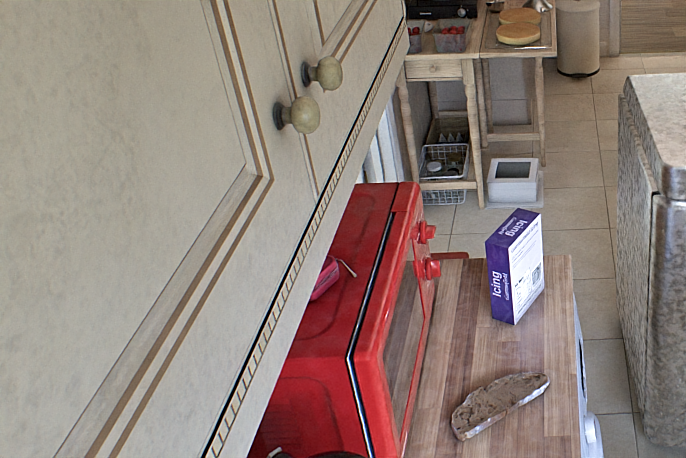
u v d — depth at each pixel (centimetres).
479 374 132.4
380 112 113.5
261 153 67.9
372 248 119.6
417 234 132.2
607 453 227.8
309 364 99.7
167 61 51.7
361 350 100.3
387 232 124.6
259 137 67.3
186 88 54.2
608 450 228.7
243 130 65.5
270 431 106.0
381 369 103.2
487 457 117.8
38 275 38.3
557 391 129.1
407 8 341.9
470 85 307.4
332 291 111.1
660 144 189.0
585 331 272.4
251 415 63.6
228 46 62.1
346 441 107.6
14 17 37.2
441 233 323.6
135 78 47.7
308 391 102.5
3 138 36.2
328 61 78.4
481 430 121.9
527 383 129.0
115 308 44.7
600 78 457.9
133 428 46.0
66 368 40.1
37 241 38.3
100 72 44.0
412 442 120.2
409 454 118.3
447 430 122.2
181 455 51.5
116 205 45.2
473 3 327.5
